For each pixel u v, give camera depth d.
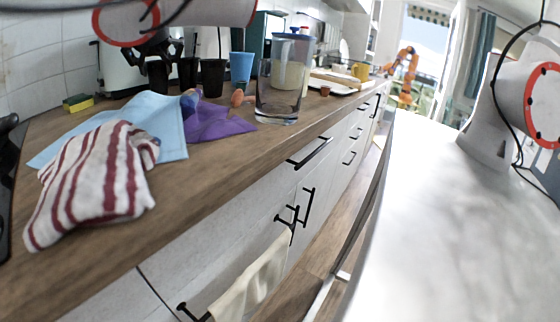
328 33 1.524
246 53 0.527
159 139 0.254
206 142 0.270
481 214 0.158
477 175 0.237
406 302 0.090
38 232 0.081
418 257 0.119
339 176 1.077
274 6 0.990
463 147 0.323
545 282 0.060
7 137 0.180
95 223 0.119
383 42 3.012
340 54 1.287
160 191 0.177
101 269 0.109
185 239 0.245
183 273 0.260
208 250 0.298
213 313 0.272
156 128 0.269
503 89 0.192
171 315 0.259
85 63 0.407
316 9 1.357
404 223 0.150
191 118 0.298
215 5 0.185
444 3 2.116
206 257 0.299
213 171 0.215
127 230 0.131
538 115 0.123
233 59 0.537
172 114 0.287
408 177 0.213
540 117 0.121
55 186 0.114
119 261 0.124
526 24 1.267
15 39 0.173
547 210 0.153
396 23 2.746
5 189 0.104
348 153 1.071
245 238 0.394
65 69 0.357
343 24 1.867
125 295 0.173
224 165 0.227
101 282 0.109
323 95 0.583
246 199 0.345
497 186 0.213
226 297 0.301
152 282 0.210
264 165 0.273
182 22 0.193
